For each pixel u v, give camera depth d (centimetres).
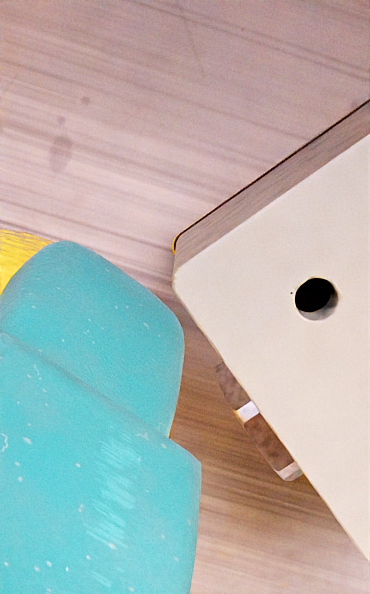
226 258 11.0
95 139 15.2
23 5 14.7
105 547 5.4
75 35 14.8
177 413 16.3
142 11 14.7
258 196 12.4
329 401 11.4
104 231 15.5
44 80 15.0
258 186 13.8
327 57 14.9
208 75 15.0
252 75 15.0
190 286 11.0
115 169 15.3
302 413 11.4
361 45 14.9
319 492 11.7
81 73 14.9
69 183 15.3
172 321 9.0
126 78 15.0
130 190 15.4
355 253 11.0
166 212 15.5
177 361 8.6
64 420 6.0
